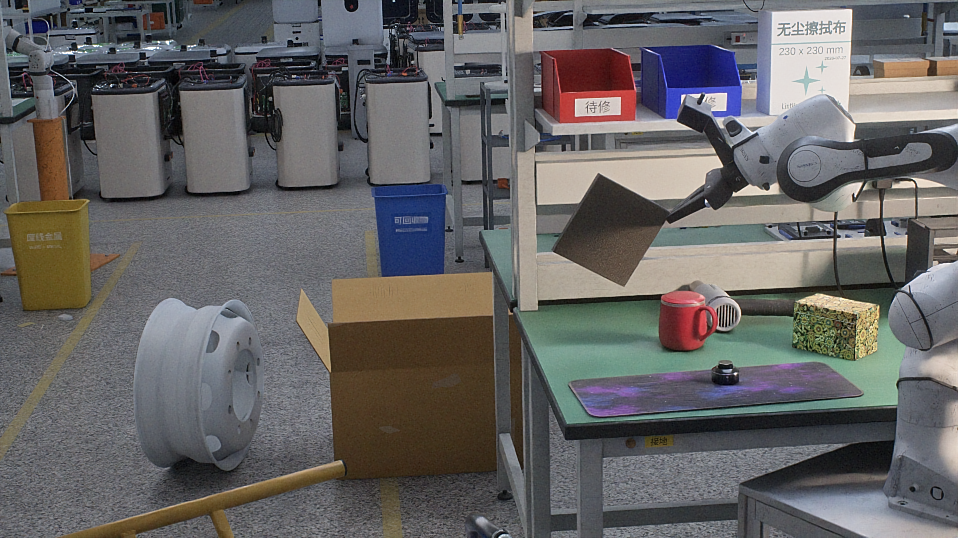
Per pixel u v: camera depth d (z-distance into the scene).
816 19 2.667
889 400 2.383
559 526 3.350
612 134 5.847
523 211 2.941
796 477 2.411
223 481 4.130
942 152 2.006
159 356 4.013
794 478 2.407
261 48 12.410
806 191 2.067
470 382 4.071
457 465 4.132
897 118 2.712
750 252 3.043
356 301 4.438
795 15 2.661
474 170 8.705
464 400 4.082
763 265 3.031
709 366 2.592
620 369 2.589
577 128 2.659
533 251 2.964
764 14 2.702
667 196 2.957
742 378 2.509
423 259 6.177
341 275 6.551
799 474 2.424
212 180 8.551
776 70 2.683
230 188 8.574
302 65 11.600
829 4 6.231
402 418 4.081
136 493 4.060
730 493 3.941
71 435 4.548
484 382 4.074
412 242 6.149
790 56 2.679
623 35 6.529
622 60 2.770
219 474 4.185
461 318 3.940
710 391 2.445
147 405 3.994
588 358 2.660
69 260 6.030
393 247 6.148
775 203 3.122
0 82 6.319
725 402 2.387
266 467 4.229
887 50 6.562
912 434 2.263
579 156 3.028
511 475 3.592
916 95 2.940
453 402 4.081
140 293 6.326
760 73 2.748
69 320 5.914
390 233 6.128
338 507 3.921
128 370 5.211
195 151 8.504
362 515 3.863
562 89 2.903
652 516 3.366
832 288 3.148
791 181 2.073
